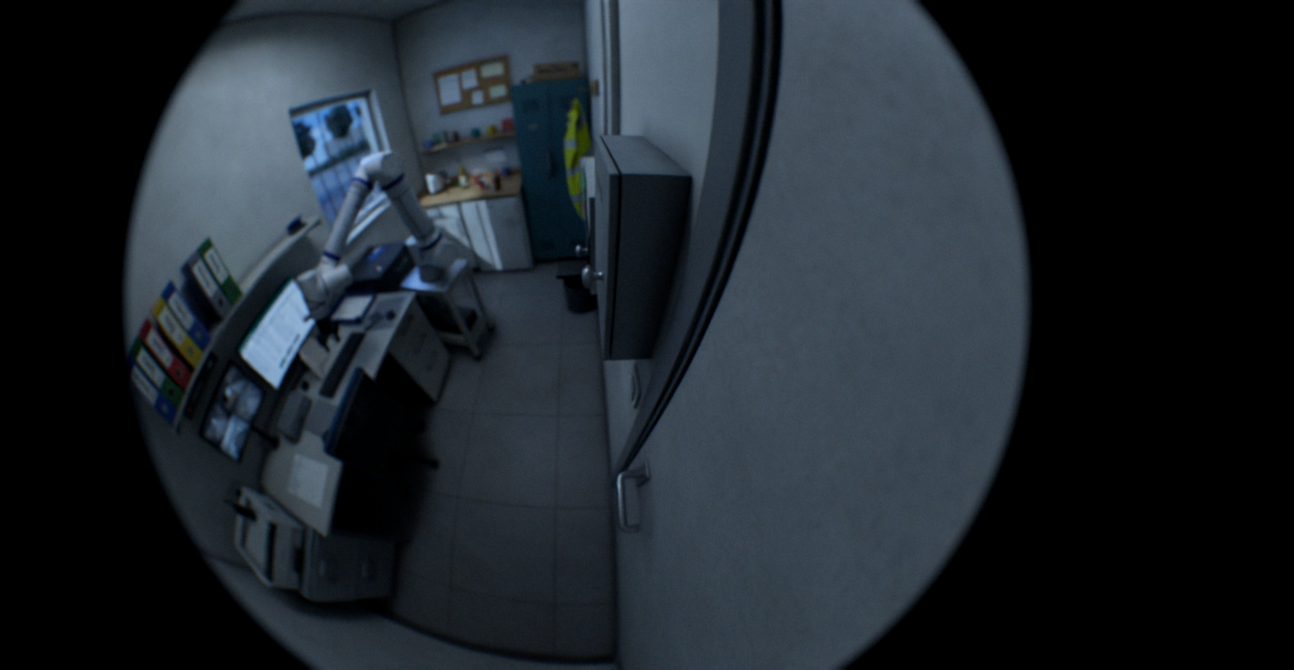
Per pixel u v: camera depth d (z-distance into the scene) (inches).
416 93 72.40
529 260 107.93
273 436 26.40
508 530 43.50
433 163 94.91
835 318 3.51
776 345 5.44
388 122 67.89
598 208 16.93
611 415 50.33
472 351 75.04
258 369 25.36
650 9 8.89
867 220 2.53
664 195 10.18
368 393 35.78
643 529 18.17
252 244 26.72
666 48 8.84
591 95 63.07
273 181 29.50
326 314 32.20
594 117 59.13
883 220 2.17
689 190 10.07
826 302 3.76
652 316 15.35
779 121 4.15
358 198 36.57
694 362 10.95
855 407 2.75
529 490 50.74
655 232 11.45
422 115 79.47
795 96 3.34
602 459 55.85
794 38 2.47
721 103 5.75
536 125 72.41
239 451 15.17
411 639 14.79
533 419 64.10
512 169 99.30
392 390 62.97
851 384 2.95
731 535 5.74
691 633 4.99
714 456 8.24
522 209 90.60
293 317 36.50
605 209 12.13
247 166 20.78
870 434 2.24
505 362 77.31
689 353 11.17
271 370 28.75
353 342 45.77
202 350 11.15
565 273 29.77
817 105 2.85
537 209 93.80
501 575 35.30
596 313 90.26
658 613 9.61
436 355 65.96
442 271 62.95
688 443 11.00
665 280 13.42
